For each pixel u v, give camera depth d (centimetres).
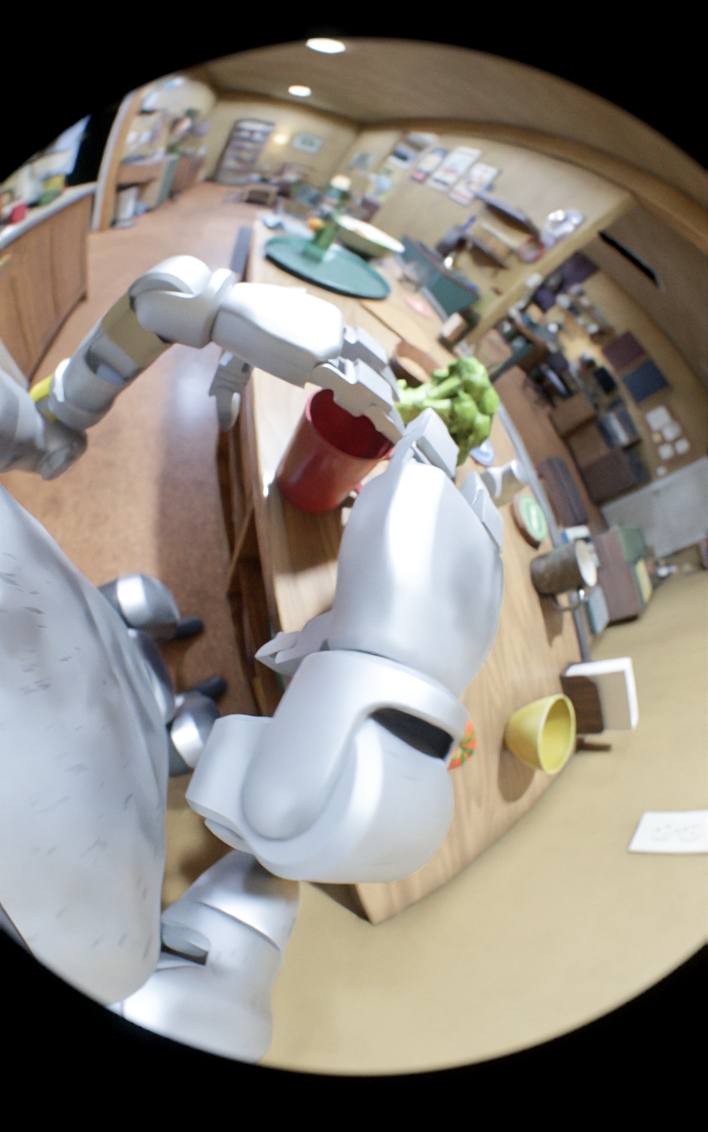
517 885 17.9
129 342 12.8
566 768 37.7
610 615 112.0
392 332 51.8
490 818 28.0
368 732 6.7
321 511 29.7
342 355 20.6
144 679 20.0
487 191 104.4
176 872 24.5
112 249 114.8
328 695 7.1
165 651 89.7
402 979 8.4
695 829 9.1
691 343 156.5
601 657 84.4
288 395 33.2
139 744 10.0
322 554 29.0
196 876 24.7
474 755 29.9
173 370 121.3
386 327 51.5
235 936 5.4
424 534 9.6
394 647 8.1
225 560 101.5
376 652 8.2
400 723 11.3
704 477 233.6
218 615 103.4
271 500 28.1
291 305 14.8
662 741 28.6
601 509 391.7
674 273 86.2
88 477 89.4
